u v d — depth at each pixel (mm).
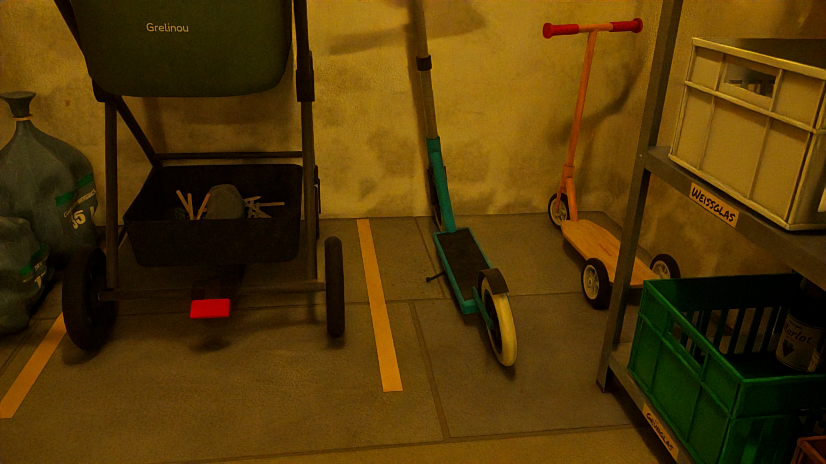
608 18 2006
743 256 1540
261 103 1961
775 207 822
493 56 2006
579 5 1978
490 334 1457
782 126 804
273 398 1289
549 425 1240
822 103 734
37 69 1828
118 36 1076
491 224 2134
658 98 1118
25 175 1622
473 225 2122
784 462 1010
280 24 1199
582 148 2178
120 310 1576
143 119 1931
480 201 2201
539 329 1552
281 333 1504
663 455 1174
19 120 1663
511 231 2086
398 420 1240
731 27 1543
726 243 1594
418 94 2019
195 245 1446
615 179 2188
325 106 1989
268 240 1466
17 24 1777
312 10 1870
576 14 1989
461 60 2001
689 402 1033
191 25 1078
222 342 1463
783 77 800
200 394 1294
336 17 1888
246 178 1788
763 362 1258
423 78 1791
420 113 2049
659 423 1109
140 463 1121
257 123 1983
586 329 1558
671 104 1832
